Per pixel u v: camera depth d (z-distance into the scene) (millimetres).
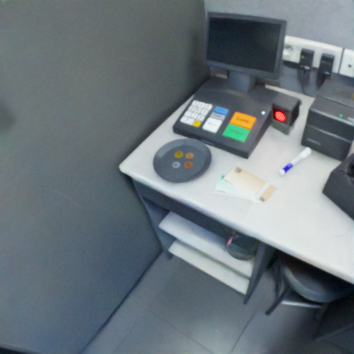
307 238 546
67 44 517
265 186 659
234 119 767
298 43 768
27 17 416
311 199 610
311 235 549
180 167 741
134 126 815
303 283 741
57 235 700
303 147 729
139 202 994
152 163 753
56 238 700
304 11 709
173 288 1248
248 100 796
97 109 666
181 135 837
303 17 726
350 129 581
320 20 698
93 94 636
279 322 1054
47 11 444
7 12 379
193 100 863
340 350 906
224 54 779
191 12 817
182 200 690
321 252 517
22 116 497
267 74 728
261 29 672
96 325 1045
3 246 554
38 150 561
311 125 659
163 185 713
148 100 822
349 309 740
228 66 792
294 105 658
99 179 770
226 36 745
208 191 677
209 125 783
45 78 508
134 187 933
